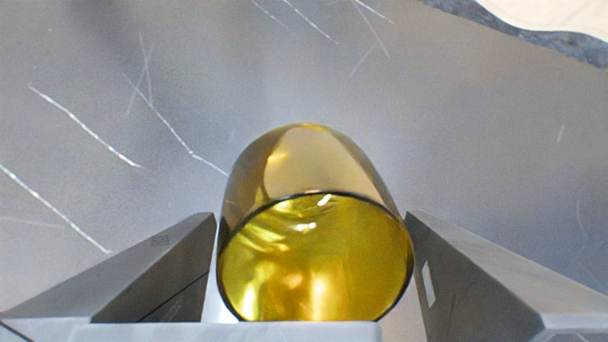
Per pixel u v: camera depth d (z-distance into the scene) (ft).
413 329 1.158
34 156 1.199
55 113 1.238
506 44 1.440
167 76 1.301
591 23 1.430
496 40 1.441
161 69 1.305
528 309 0.249
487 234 1.250
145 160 1.223
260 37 1.366
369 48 1.390
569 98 1.403
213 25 1.363
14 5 1.321
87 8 1.341
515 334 0.265
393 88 1.357
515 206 1.282
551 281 0.288
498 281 0.287
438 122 1.338
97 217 1.167
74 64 1.285
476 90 1.381
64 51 1.294
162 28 1.344
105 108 1.255
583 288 0.275
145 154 1.228
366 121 1.317
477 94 1.378
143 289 0.313
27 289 1.103
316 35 1.386
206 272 0.505
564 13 1.376
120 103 1.264
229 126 1.274
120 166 1.212
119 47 1.313
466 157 1.313
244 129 1.275
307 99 1.320
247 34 1.365
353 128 1.307
